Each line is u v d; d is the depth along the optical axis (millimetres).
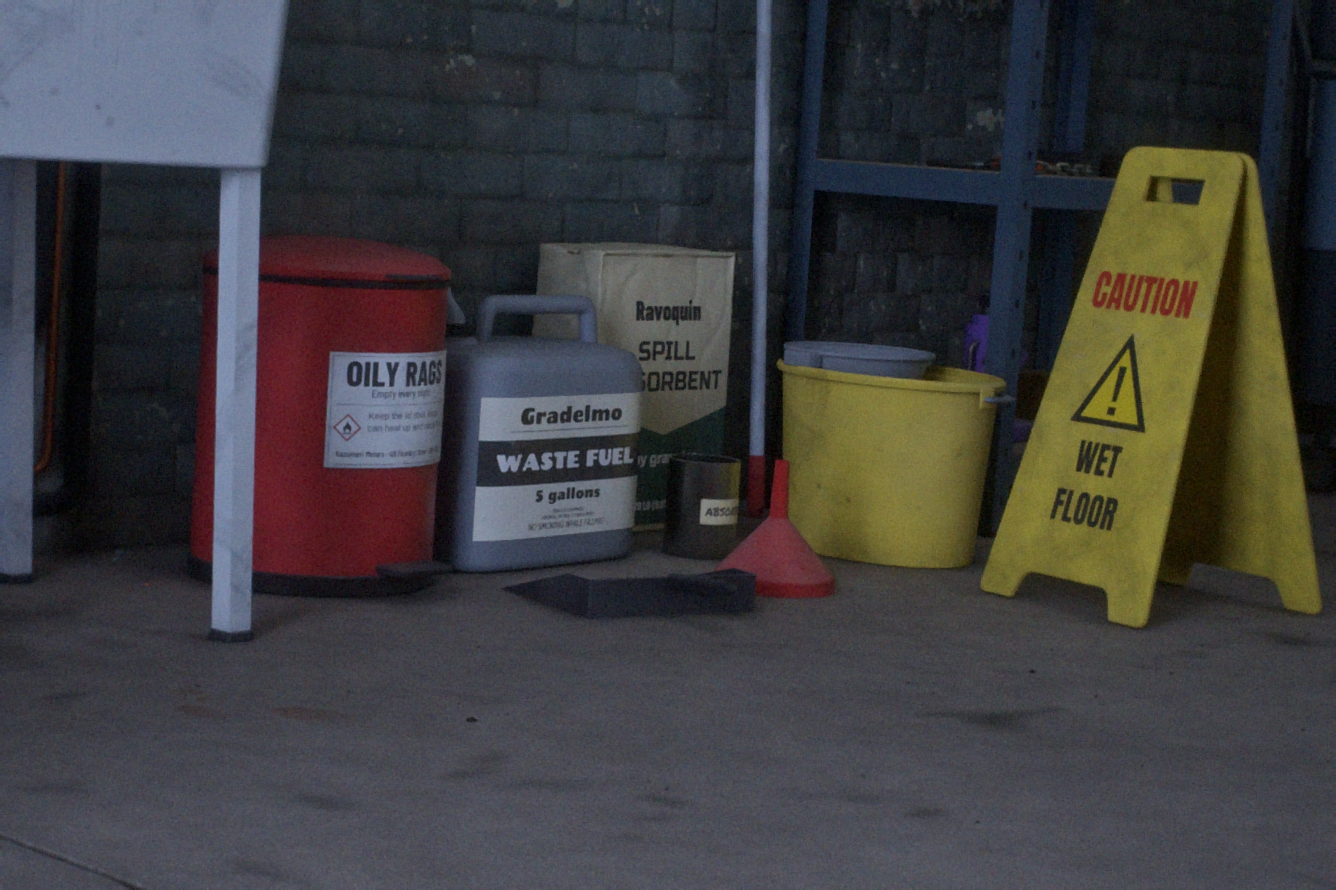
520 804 2487
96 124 2894
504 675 3055
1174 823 2583
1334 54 5295
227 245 3082
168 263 3719
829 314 4749
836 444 4043
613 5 4276
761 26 4389
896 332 4900
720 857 2353
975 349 4550
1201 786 2744
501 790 2534
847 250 4765
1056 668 3319
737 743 2795
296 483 3441
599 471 3847
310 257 3426
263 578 3456
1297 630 3710
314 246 3468
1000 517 4403
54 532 3639
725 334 4271
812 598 3702
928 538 4017
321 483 3443
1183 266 3724
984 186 4377
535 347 3799
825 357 4092
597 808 2492
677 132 4415
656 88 4368
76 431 3607
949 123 4929
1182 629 3656
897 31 4789
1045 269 5175
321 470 3441
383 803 2458
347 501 3454
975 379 4185
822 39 4577
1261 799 2706
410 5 3976
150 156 2951
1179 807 2649
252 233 3084
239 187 3063
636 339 4129
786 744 2806
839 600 3701
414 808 2448
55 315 3565
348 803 2449
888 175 4501
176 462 3772
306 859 2259
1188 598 3919
